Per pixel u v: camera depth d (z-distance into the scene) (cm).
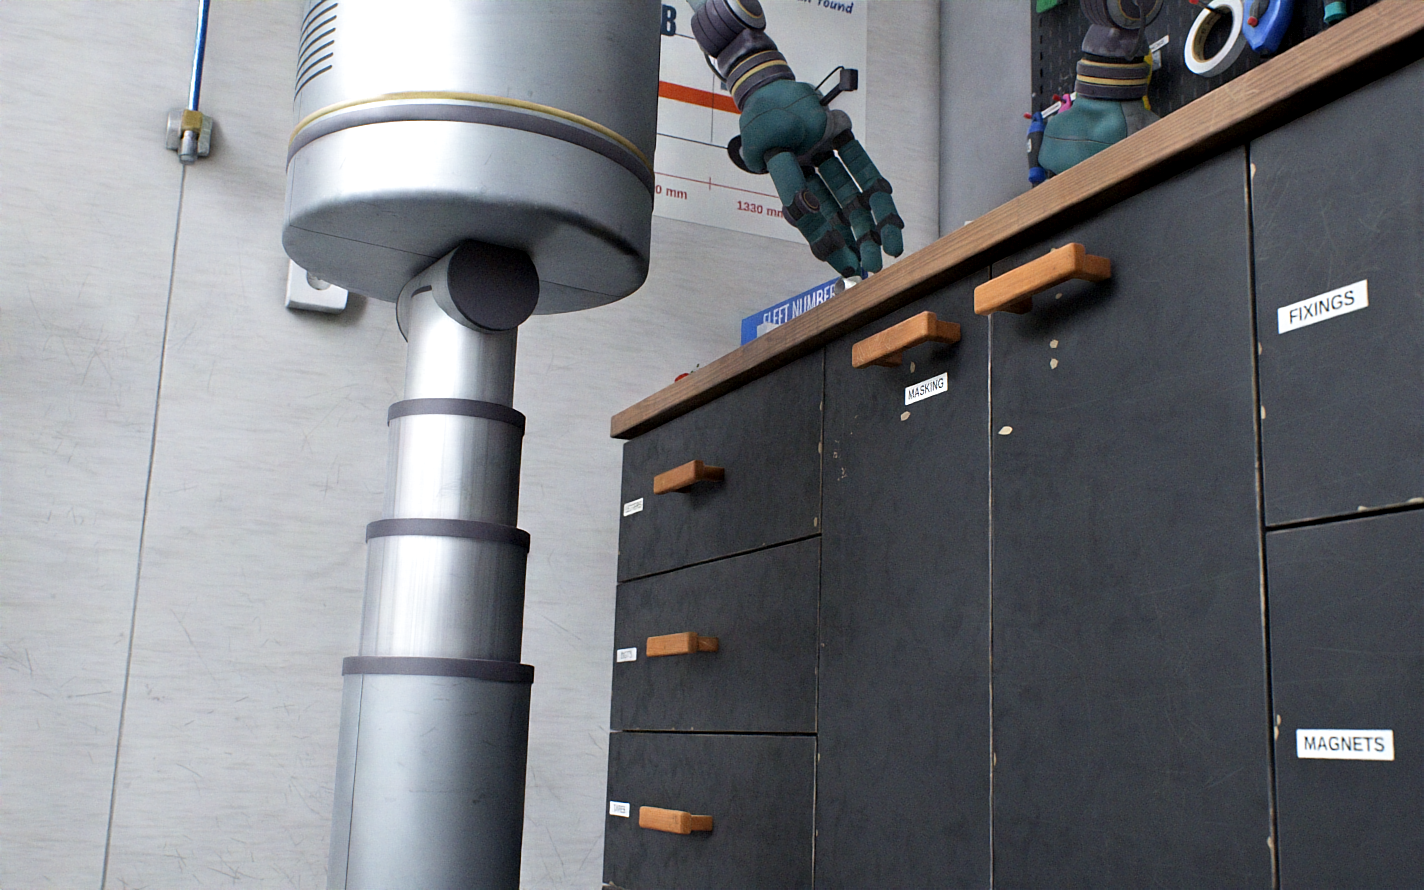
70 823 193.0
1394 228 86.9
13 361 199.7
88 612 198.2
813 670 147.2
